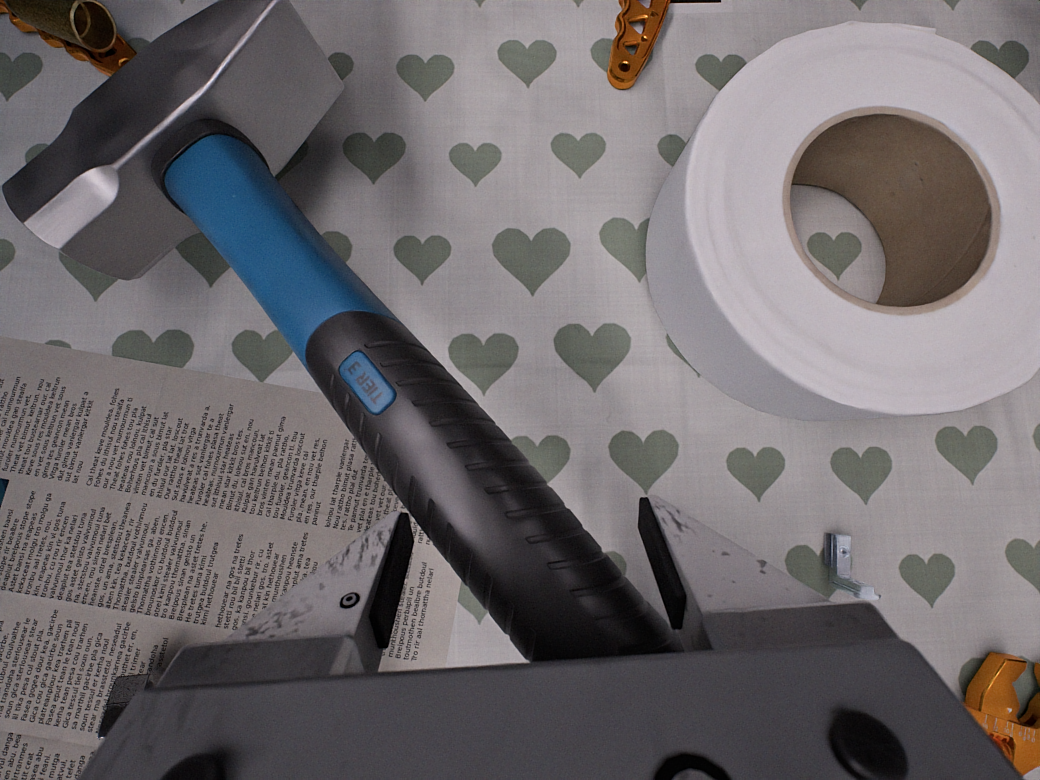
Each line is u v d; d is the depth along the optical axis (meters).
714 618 0.075
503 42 0.235
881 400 0.162
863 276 0.225
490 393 0.211
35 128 0.221
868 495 0.211
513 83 0.232
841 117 0.176
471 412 0.113
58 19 0.203
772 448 0.212
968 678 0.202
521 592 0.095
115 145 0.144
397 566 0.099
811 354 0.163
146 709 0.052
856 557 0.207
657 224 0.205
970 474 0.213
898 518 0.210
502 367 0.213
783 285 0.167
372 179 0.223
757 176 0.172
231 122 0.155
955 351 0.165
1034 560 0.209
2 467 0.200
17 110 0.222
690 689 0.050
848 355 0.164
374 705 0.051
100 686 0.190
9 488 0.199
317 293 0.123
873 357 0.164
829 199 0.229
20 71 0.225
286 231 0.131
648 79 0.235
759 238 0.169
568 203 0.225
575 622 0.092
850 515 0.209
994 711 0.192
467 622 0.198
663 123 0.232
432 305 0.216
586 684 0.052
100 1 0.231
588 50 0.236
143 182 0.150
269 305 0.126
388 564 0.096
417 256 0.219
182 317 0.212
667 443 0.211
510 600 0.096
